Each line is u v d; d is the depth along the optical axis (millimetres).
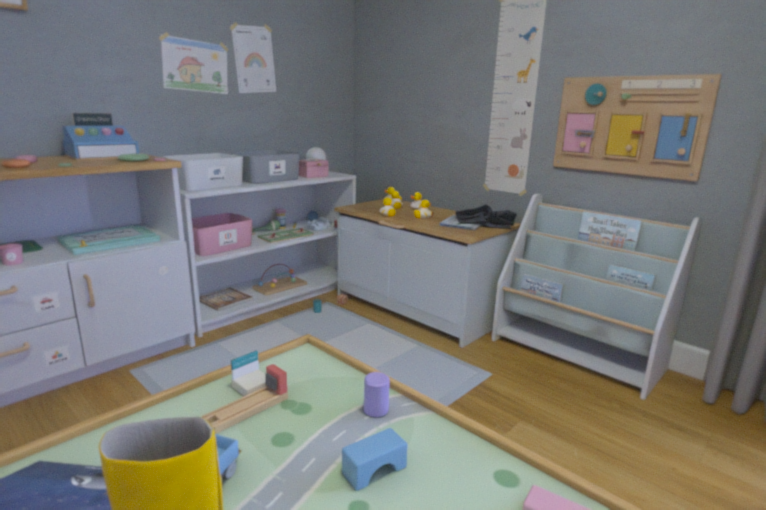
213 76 2184
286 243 2279
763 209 1456
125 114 1958
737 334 1677
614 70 1829
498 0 2091
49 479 568
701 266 1759
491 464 655
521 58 2071
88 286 1579
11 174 1390
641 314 1721
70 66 1787
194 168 1917
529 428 1518
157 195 1893
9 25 1637
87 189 1892
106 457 327
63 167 1500
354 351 1952
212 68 2173
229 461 607
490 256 2018
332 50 2632
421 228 2023
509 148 2194
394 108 2620
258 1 2262
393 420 742
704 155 1685
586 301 1852
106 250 1685
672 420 1576
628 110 1807
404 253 2135
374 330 2140
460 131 2358
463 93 2304
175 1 1999
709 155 1675
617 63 1818
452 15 2261
